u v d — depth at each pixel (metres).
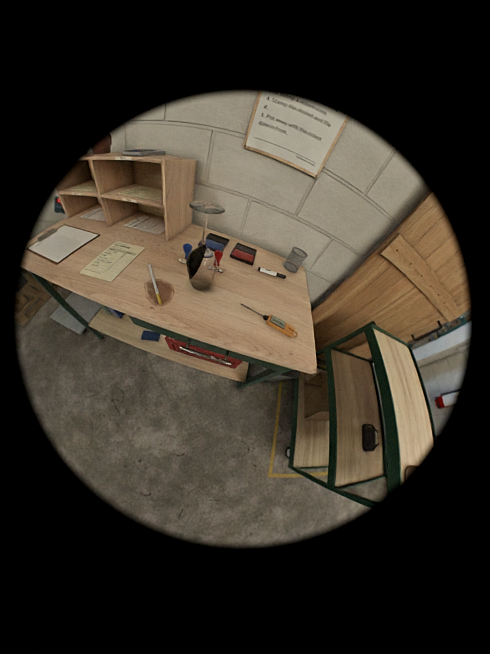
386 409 0.441
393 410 0.412
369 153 0.299
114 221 0.515
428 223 0.350
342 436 0.636
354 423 0.695
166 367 1.084
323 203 0.501
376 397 0.846
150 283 0.406
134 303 0.356
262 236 0.690
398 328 0.882
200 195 0.572
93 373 0.862
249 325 0.429
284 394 1.242
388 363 0.575
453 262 0.397
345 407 0.741
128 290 0.370
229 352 0.460
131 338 0.895
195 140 0.384
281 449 0.972
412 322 0.793
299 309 0.539
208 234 0.639
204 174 0.495
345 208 0.489
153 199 0.428
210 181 0.518
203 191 0.556
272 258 0.694
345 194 0.446
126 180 0.457
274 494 0.762
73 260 0.357
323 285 0.844
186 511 0.579
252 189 0.522
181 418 0.922
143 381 0.972
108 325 0.881
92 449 0.602
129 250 0.452
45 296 0.924
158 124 0.325
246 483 0.778
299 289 0.614
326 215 0.537
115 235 0.479
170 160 0.319
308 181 0.450
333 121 0.255
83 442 0.599
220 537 0.513
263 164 0.436
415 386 0.558
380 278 0.636
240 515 0.634
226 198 0.570
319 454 0.876
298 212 0.562
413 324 0.804
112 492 0.502
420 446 0.357
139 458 0.690
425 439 0.382
